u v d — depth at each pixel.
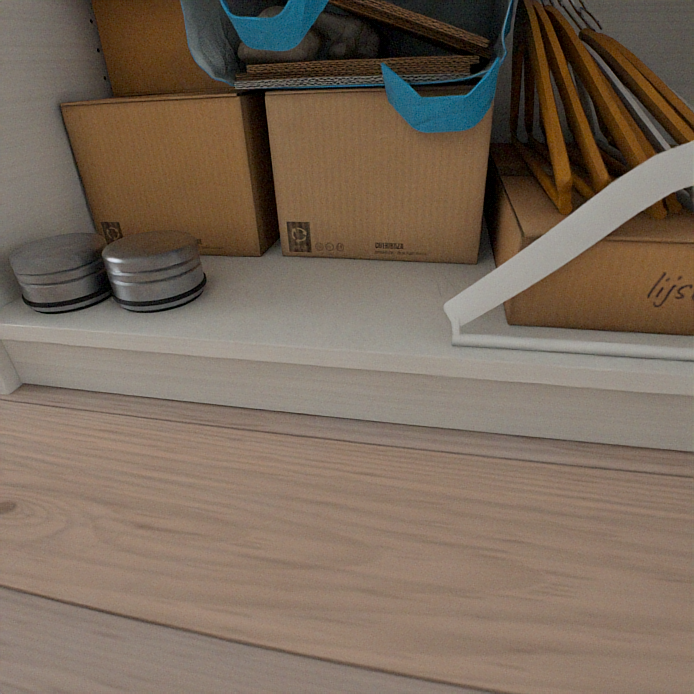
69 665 0.257
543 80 0.414
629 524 0.325
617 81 0.427
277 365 0.419
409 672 0.250
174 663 0.257
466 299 0.365
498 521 0.333
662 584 0.285
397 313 0.427
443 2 0.683
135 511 0.352
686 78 0.684
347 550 0.317
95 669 0.255
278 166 0.510
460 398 0.398
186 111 0.493
